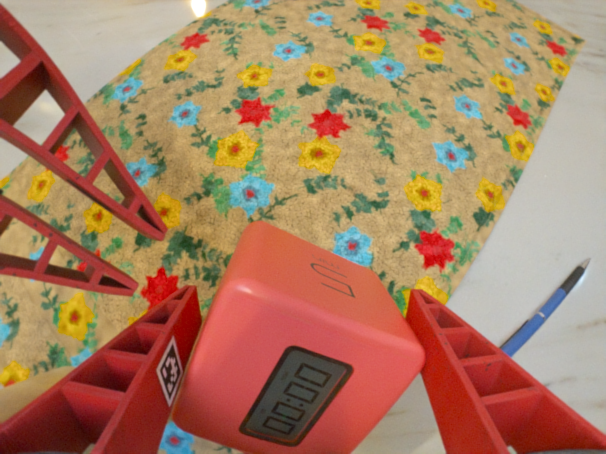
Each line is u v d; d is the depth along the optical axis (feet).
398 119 0.853
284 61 0.918
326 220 0.750
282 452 0.334
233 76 0.895
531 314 0.695
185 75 0.898
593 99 0.967
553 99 0.930
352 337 0.295
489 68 0.955
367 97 0.876
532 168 0.836
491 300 0.707
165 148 0.808
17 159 0.813
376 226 0.748
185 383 0.301
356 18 1.007
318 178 0.785
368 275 0.467
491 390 0.268
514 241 0.758
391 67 0.923
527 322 0.671
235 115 0.845
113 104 0.864
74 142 0.817
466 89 0.909
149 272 0.698
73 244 0.237
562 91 0.967
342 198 0.769
